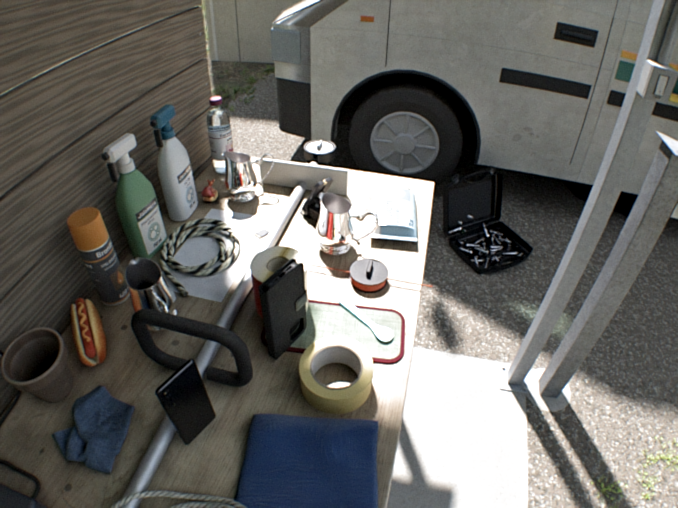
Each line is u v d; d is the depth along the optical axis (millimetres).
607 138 2106
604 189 1039
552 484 1315
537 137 2222
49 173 679
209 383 683
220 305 817
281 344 713
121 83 817
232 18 4580
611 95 1951
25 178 635
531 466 1374
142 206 842
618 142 954
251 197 1090
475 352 1773
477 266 2121
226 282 864
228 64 4440
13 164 595
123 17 767
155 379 683
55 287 737
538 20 1841
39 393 586
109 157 743
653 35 773
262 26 4576
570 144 2192
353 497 531
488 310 1957
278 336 693
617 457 1368
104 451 557
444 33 2007
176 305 812
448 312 1946
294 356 732
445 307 1970
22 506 442
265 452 578
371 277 851
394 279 863
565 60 1924
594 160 2206
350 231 903
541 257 2256
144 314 612
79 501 510
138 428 611
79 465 553
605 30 1768
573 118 2097
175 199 972
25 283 660
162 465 569
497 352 1771
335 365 719
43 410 615
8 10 509
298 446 588
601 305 1244
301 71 2333
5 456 543
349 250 949
